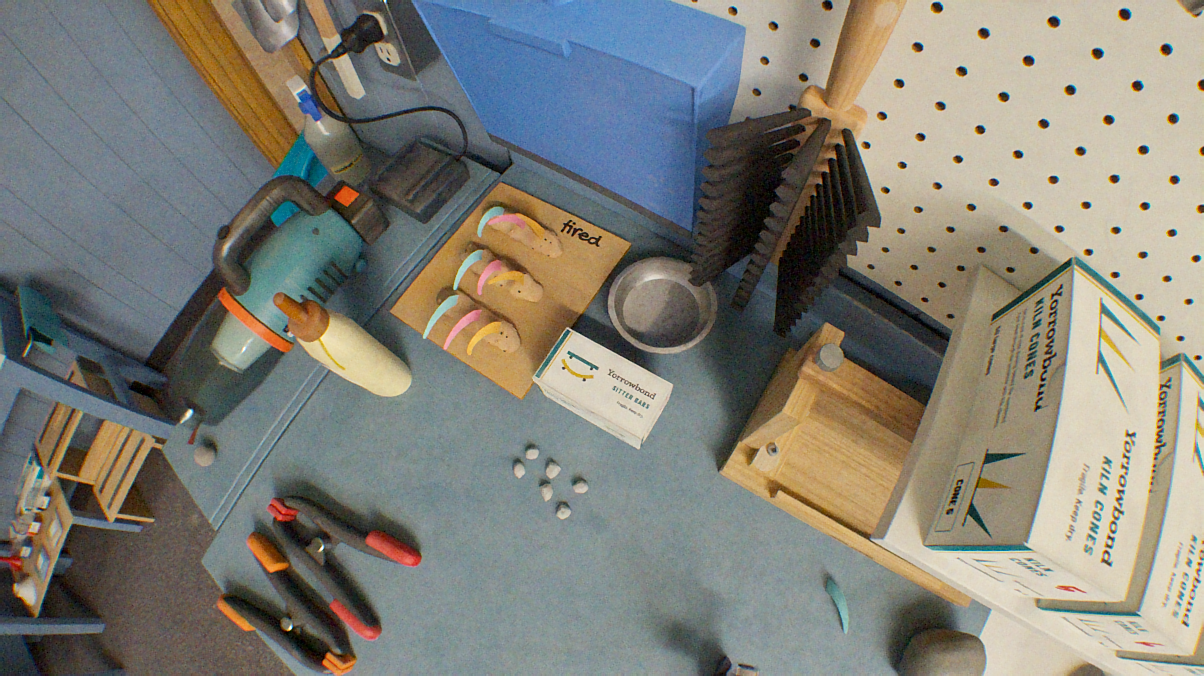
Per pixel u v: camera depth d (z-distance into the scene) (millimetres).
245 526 380
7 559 784
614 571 369
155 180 1174
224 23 1016
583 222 489
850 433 387
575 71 272
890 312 380
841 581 356
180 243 1387
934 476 218
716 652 340
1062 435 148
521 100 345
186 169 1269
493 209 466
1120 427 146
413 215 493
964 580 196
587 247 477
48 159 762
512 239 478
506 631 351
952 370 239
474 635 349
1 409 620
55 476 988
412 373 438
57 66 646
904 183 261
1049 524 135
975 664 275
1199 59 82
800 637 341
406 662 338
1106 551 127
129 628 1107
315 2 389
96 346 1141
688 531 380
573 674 336
